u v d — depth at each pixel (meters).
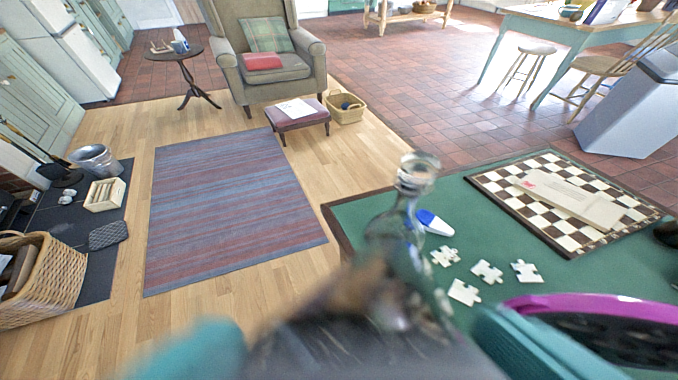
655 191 1.607
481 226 0.635
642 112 1.569
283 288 1.219
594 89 1.957
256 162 1.888
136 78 3.073
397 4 5.374
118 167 1.805
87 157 1.764
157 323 1.121
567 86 2.674
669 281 0.528
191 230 1.465
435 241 0.608
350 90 2.711
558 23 1.894
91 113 2.481
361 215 0.668
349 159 1.897
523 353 0.069
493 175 0.746
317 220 1.496
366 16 4.194
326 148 1.999
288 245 1.381
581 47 1.865
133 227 1.495
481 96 2.558
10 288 0.994
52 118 2.044
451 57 3.345
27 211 1.570
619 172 1.736
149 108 2.528
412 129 2.163
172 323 1.120
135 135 2.189
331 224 0.649
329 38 4.055
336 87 2.777
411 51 3.542
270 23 2.205
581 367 0.058
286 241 1.399
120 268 1.311
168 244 1.401
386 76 2.956
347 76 2.980
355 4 5.039
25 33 2.051
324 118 1.934
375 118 2.302
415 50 3.568
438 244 0.602
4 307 0.962
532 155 0.807
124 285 1.247
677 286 0.510
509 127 2.153
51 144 1.930
